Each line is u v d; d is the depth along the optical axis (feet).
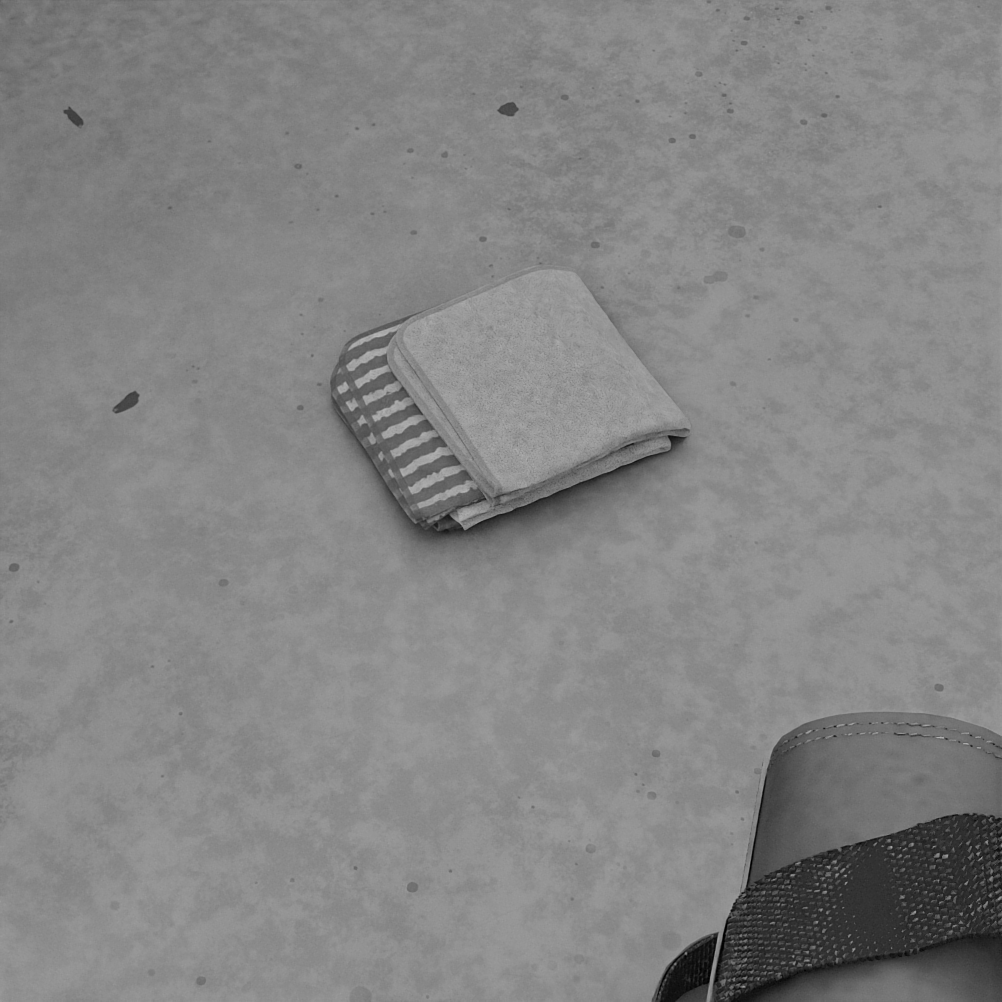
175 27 4.942
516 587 3.972
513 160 4.662
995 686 3.826
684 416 4.159
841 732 2.539
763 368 4.288
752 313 4.379
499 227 4.539
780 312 4.379
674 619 3.923
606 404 4.097
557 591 3.965
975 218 4.531
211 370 4.308
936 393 4.241
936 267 4.448
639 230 4.527
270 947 3.541
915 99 4.756
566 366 4.159
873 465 4.134
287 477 4.139
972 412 4.210
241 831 3.672
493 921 3.562
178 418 4.233
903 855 2.396
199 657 3.889
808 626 3.910
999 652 3.870
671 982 3.388
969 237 4.498
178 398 4.265
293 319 4.389
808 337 4.337
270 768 3.746
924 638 3.890
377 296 4.424
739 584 3.969
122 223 4.563
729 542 4.028
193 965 3.524
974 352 4.305
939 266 4.449
